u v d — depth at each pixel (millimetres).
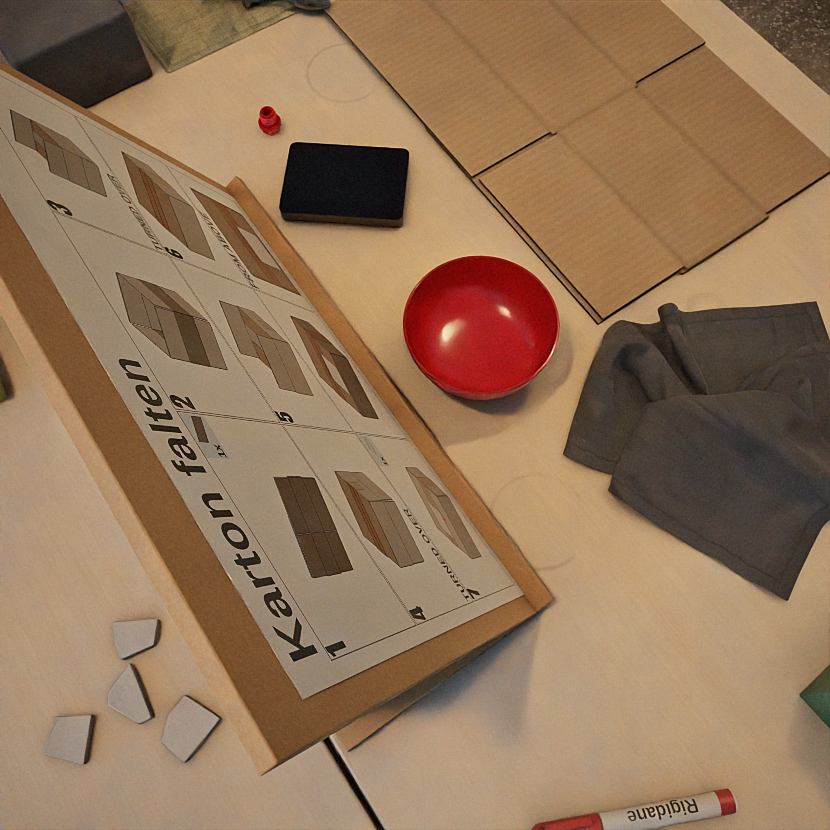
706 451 589
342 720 299
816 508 592
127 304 396
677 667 558
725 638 566
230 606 294
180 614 276
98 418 311
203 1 801
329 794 529
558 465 615
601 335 658
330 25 789
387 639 366
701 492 593
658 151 720
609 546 591
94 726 545
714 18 791
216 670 269
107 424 313
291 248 670
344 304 669
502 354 637
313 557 366
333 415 513
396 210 688
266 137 736
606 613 573
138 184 528
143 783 531
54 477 613
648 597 577
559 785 530
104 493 294
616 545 591
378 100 753
